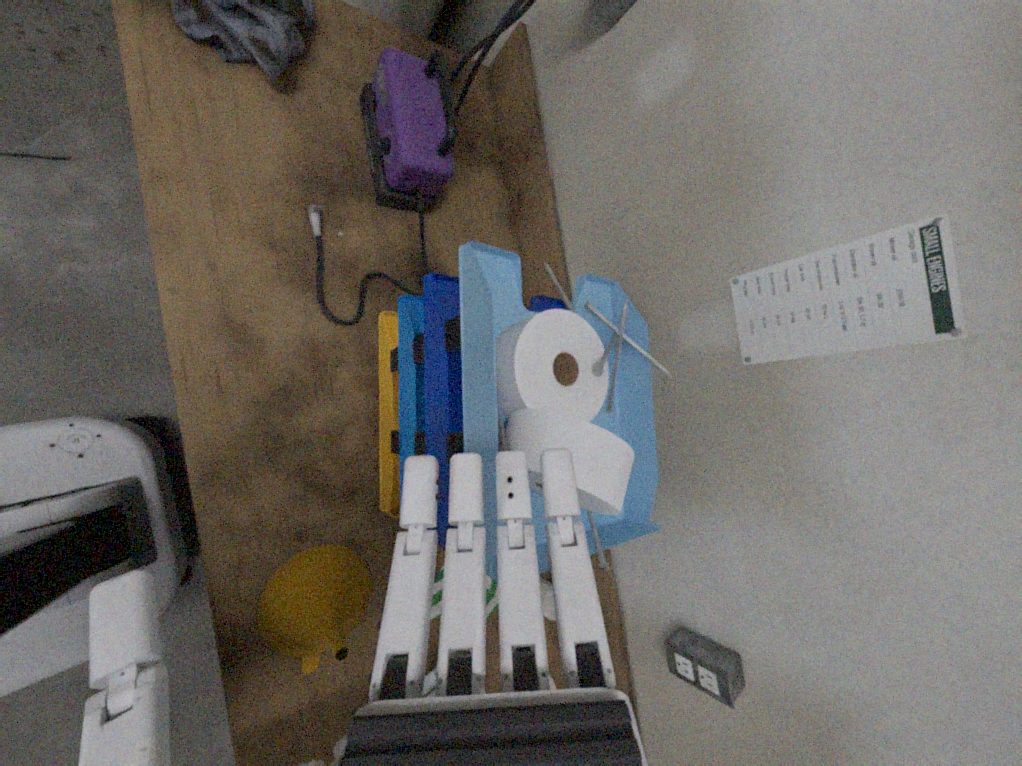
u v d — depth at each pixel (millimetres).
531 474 323
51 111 1062
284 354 563
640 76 597
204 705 1135
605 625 783
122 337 1104
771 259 487
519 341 365
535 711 95
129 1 496
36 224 1026
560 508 148
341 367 609
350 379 615
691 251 568
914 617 422
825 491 473
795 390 485
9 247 994
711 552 605
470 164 797
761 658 563
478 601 127
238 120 556
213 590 491
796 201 458
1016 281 339
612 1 578
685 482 625
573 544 144
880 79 389
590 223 713
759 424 524
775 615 539
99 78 1126
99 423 803
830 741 504
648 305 638
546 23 736
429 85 598
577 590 128
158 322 1154
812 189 445
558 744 89
